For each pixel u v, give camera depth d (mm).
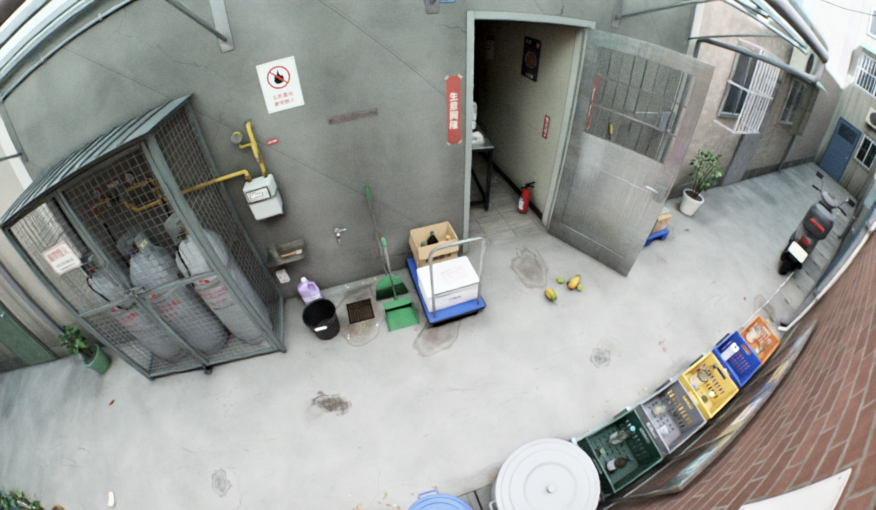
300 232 2289
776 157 4415
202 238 1410
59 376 1786
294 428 1880
